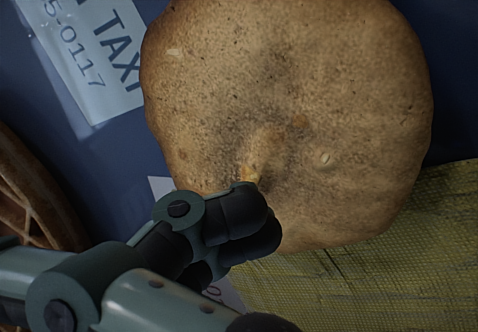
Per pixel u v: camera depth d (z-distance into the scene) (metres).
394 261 0.152
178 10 0.134
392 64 0.109
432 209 0.136
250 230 0.109
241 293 0.192
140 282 0.072
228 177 0.146
